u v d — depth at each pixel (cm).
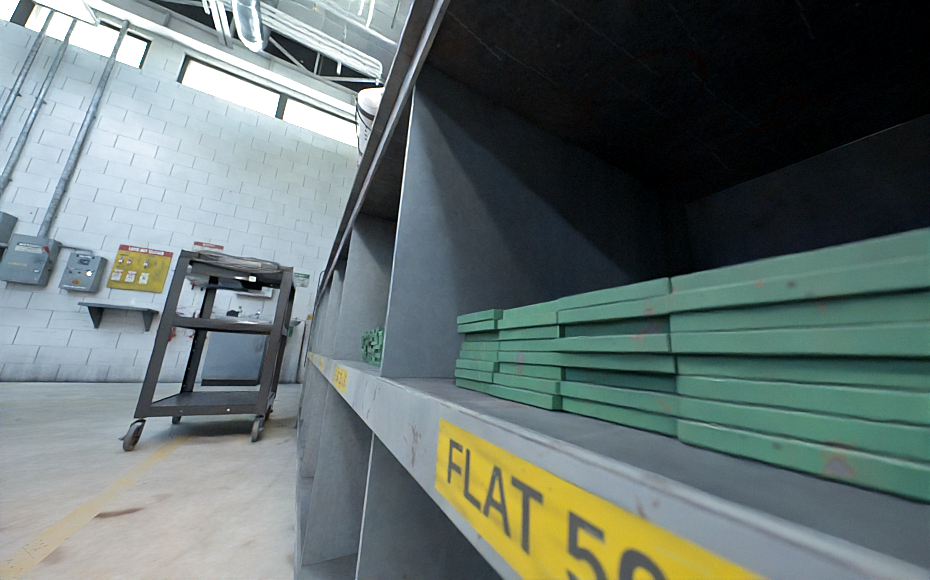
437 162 33.5
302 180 519.8
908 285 5.8
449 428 12.6
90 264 369.8
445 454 12.5
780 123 40.7
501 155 38.5
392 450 18.8
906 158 38.9
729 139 44.0
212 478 123.8
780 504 5.0
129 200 407.2
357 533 62.1
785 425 7.1
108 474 122.3
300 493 85.3
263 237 476.9
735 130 42.3
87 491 108.0
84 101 401.7
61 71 395.7
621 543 5.8
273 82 523.4
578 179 45.6
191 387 214.3
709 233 57.2
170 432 182.9
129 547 80.2
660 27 30.0
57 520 90.2
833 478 6.2
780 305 7.5
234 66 497.5
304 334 479.1
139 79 433.9
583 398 12.3
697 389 8.7
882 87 34.9
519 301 35.9
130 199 407.8
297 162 521.0
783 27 29.4
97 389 318.6
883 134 40.8
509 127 40.1
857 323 6.4
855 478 6.0
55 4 327.2
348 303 68.8
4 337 337.3
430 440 14.2
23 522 88.4
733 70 33.8
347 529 61.4
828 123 40.2
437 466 13.0
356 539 61.8
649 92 37.1
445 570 26.6
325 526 59.6
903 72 33.1
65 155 384.6
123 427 187.9
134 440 153.3
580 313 13.0
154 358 160.8
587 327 13.1
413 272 29.9
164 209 423.5
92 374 364.8
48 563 73.1
